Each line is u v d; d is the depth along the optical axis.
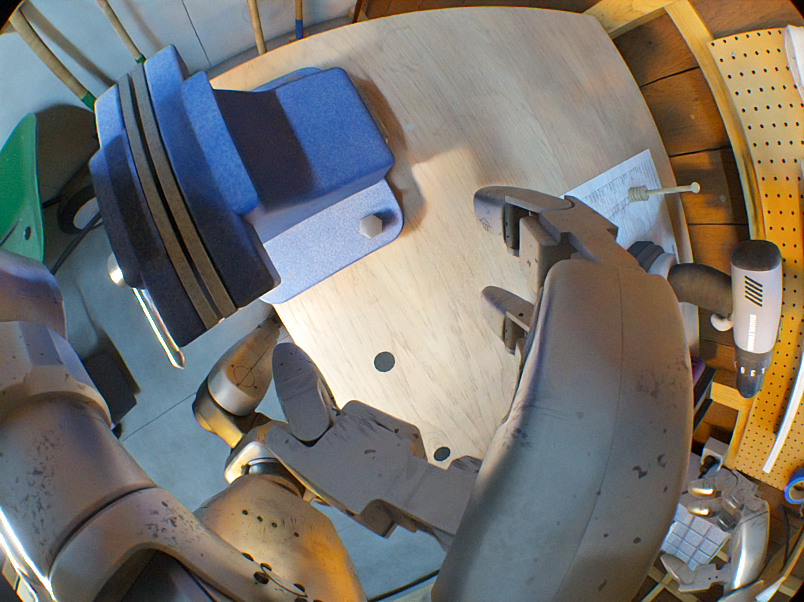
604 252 0.068
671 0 0.148
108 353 0.795
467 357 0.284
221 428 0.377
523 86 0.268
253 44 0.856
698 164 0.340
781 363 0.227
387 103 0.235
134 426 0.911
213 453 1.032
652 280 0.052
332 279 0.242
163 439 0.959
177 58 0.085
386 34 0.223
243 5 0.600
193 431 1.000
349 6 0.891
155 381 0.936
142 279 0.098
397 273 0.256
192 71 0.780
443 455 0.291
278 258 0.215
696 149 0.327
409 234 0.255
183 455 0.991
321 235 0.222
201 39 0.643
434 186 0.256
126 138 0.084
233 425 0.377
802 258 0.153
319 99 0.155
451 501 0.054
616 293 0.052
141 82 0.080
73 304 0.773
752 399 0.321
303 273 0.222
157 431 0.949
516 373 0.138
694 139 0.320
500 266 0.282
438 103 0.247
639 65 0.328
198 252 0.104
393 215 0.235
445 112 0.250
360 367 0.257
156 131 0.089
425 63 0.238
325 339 0.246
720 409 0.462
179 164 0.096
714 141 0.281
